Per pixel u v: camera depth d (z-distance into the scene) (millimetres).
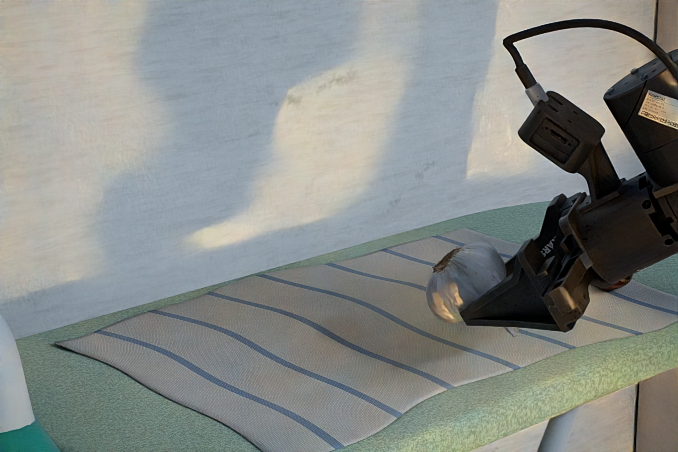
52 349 1251
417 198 1737
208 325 1299
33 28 1381
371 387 1176
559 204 1195
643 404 2071
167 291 1534
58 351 1247
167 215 1517
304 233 1637
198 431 1105
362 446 1081
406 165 1716
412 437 1100
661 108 1073
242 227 1581
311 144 1620
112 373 1204
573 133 1106
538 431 1957
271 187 1596
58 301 1453
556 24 1086
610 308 1335
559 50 1846
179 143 1510
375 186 1692
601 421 2040
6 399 972
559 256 1156
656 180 1101
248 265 1596
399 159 1708
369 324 1300
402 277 1410
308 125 1613
